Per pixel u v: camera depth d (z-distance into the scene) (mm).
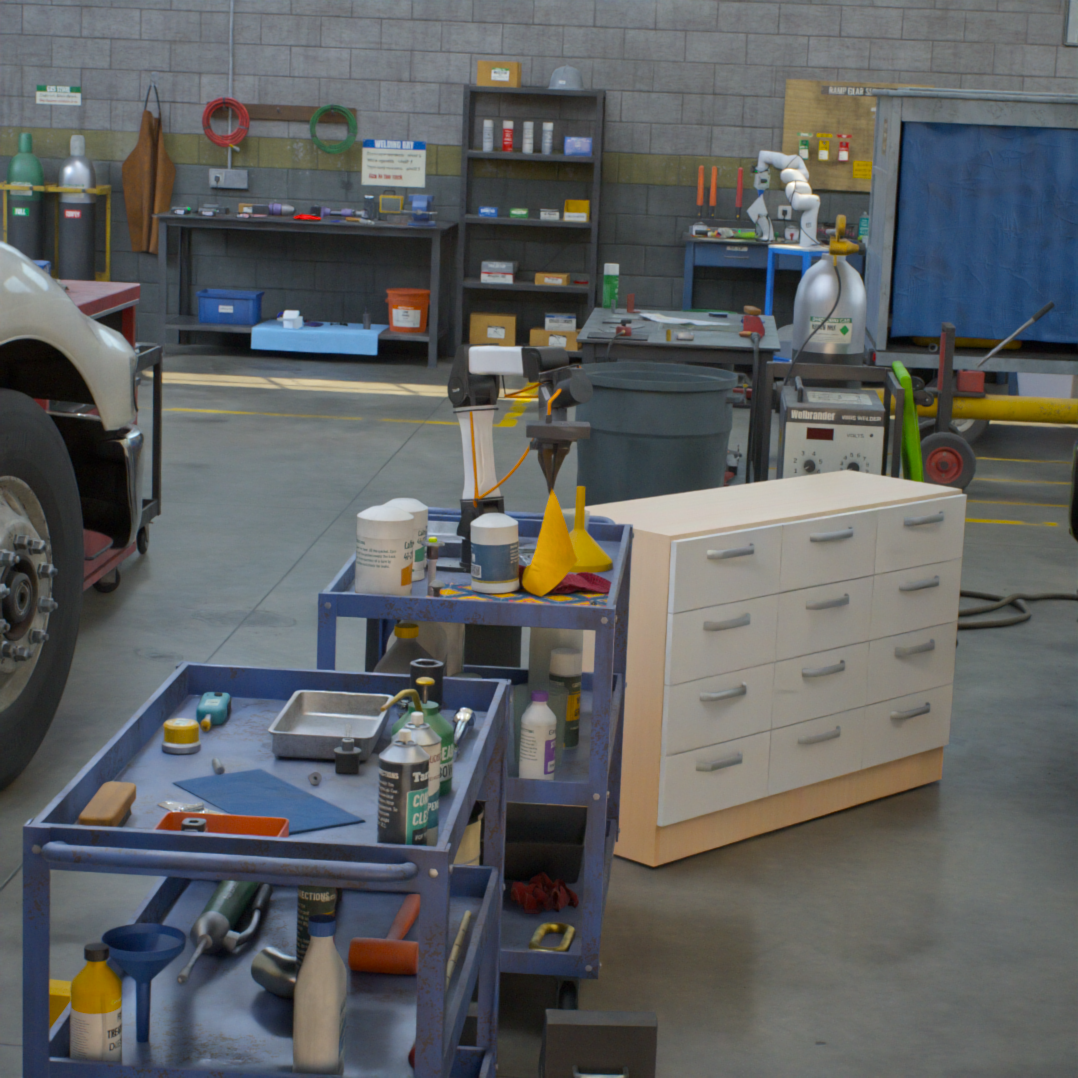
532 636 5320
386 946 3801
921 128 12943
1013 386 15691
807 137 16174
